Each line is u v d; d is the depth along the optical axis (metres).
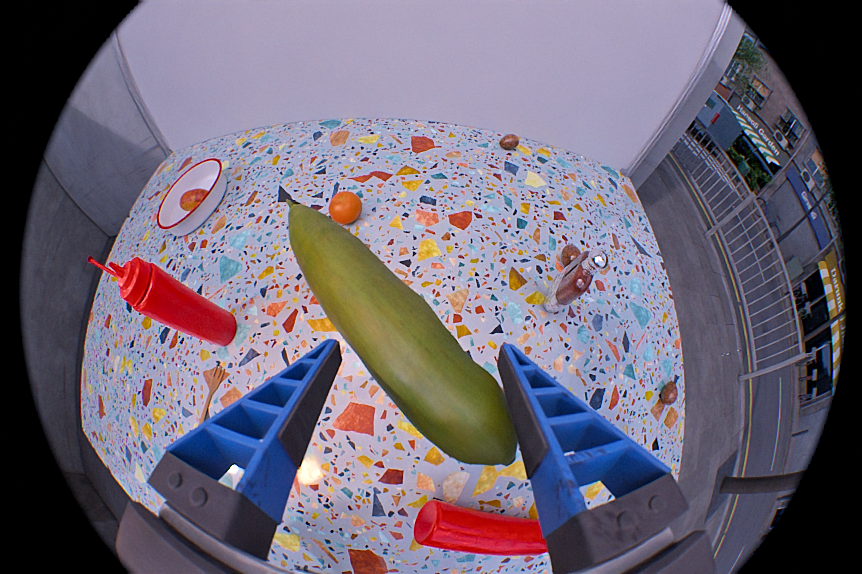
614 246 0.499
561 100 0.481
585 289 0.320
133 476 0.164
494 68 0.439
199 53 0.255
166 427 0.258
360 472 0.300
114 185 0.626
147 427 0.241
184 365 0.316
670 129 0.528
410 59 0.435
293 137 0.562
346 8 0.287
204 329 0.277
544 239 0.480
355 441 0.318
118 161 0.494
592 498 0.290
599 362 0.390
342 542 0.245
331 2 0.264
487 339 0.393
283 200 0.470
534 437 0.053
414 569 0.234
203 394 0.305
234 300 0.378
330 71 0.452
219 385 0.318
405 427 0.333
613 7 0.182
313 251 0.101
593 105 0.463
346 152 0.538
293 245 0.113
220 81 0.382
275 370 0.343
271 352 0.353
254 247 0.422
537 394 0.064
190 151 0.557
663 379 0.382
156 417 0.258
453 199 0.498
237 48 0.304
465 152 0.565
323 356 0.080
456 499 0.294
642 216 0.564
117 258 0.370
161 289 0.186
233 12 0.189
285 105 0.531
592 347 0.401
